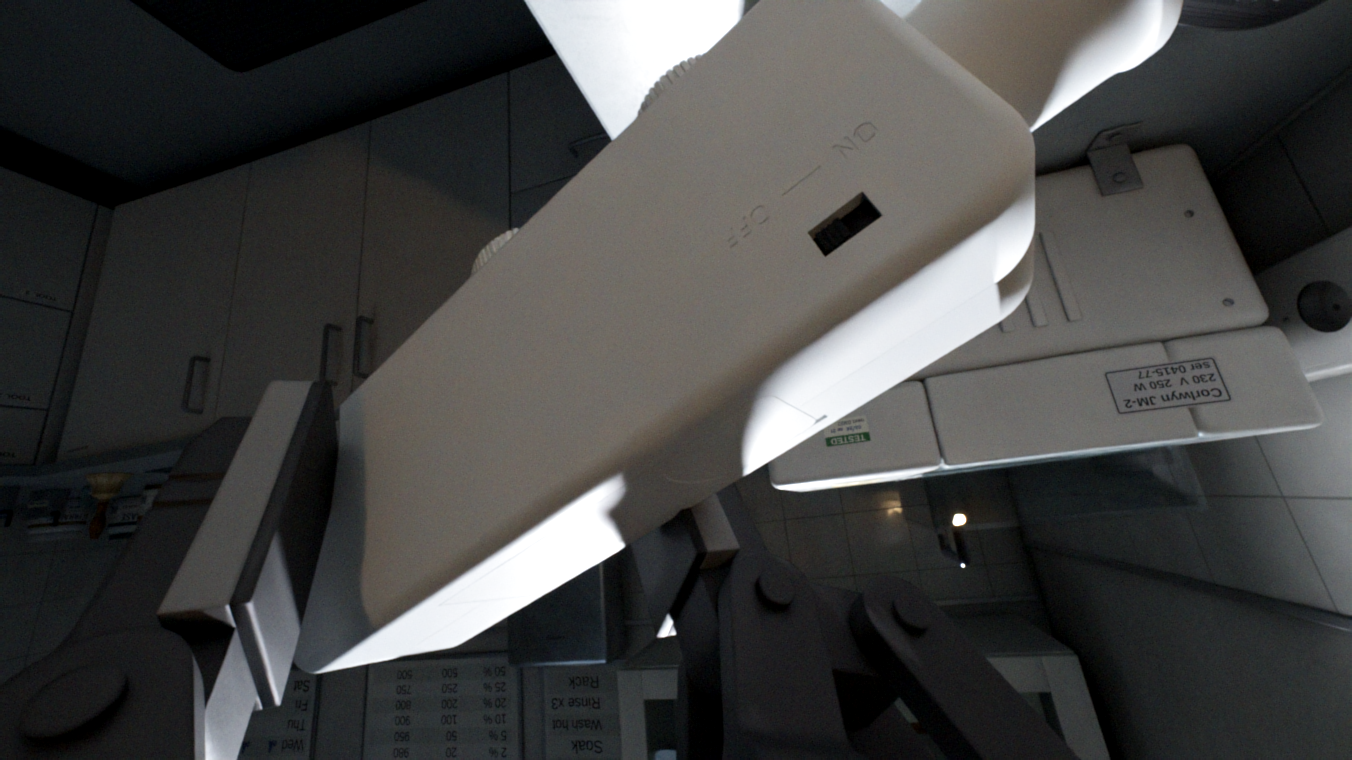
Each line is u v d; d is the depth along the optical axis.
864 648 0.068
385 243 1.203
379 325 1.148
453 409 0.073
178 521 0.059
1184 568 0.661
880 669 0.066
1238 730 0.646
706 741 0.068
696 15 0.283
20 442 1.306
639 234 0.062
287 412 0.070
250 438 0.065
